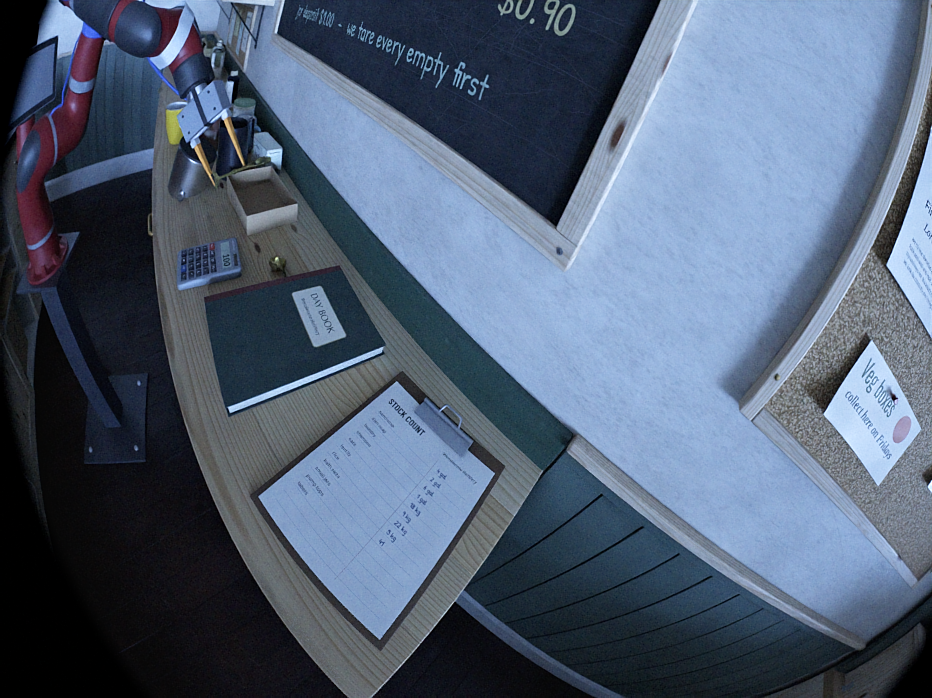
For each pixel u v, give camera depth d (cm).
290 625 17.9
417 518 35.7
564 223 38.8
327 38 57.9
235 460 27.5
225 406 29.7
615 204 37.3
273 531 24.6
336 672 16.5
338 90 56.7
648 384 39.7
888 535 17.1
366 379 48.4
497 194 42.6
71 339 27.4
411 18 44.8
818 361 26.0
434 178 50.6
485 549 36.6
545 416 47.6
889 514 17.8
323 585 23.5
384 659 20.3
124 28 14.9
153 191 43.8
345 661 18.1
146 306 90.8
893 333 19.2
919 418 15.9
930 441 13.9
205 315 37.7
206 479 23.1
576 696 68.4
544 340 46.5
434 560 32.3
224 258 45.5
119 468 41.6
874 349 20.9
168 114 51.6
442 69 43.9
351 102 55.0
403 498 36.9
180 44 29.1
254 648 40.2
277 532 24.8
